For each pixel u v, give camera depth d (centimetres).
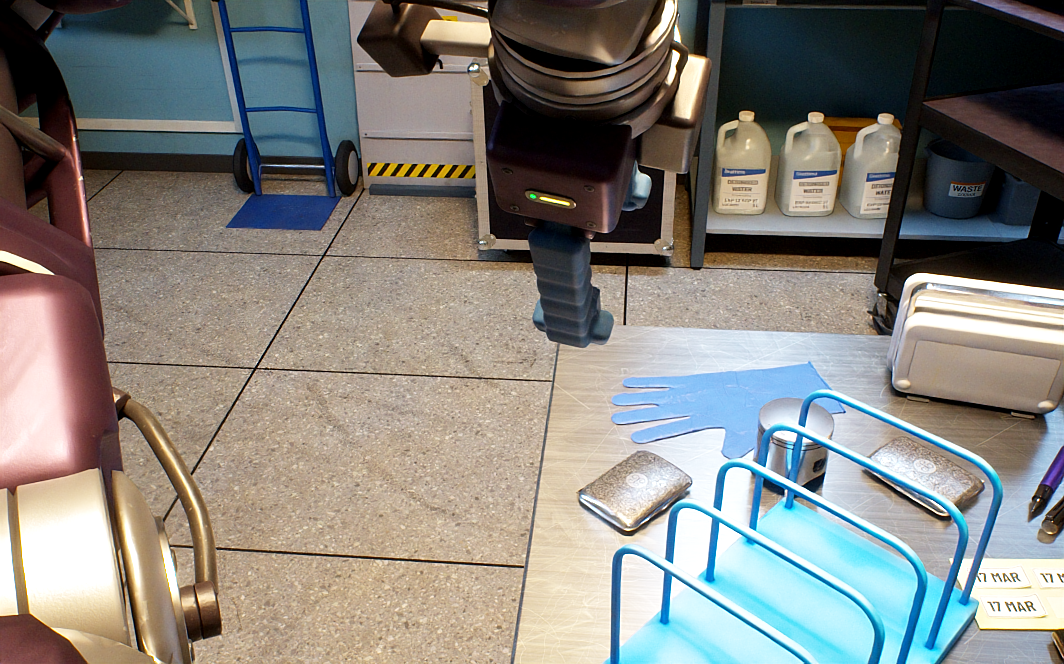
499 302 290.2
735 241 321.6
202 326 281.0
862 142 295.7
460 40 35.8
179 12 334.7
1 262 28.4
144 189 364.1
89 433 24.8
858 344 106.6
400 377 257.9
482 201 293.6
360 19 333.3
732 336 108.3
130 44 352.4
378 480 223.1
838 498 85.8
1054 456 90.2
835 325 276.8
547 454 91.4
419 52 36.6
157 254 319.5
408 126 348.1
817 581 75.3
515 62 31.5
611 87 31.5
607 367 103.5
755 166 314.2
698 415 96.0
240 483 222.9
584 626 74.1
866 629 71.2
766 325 277.3
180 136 370.7
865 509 84.5
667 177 283.7
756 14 326.0
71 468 23.9
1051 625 73.3
